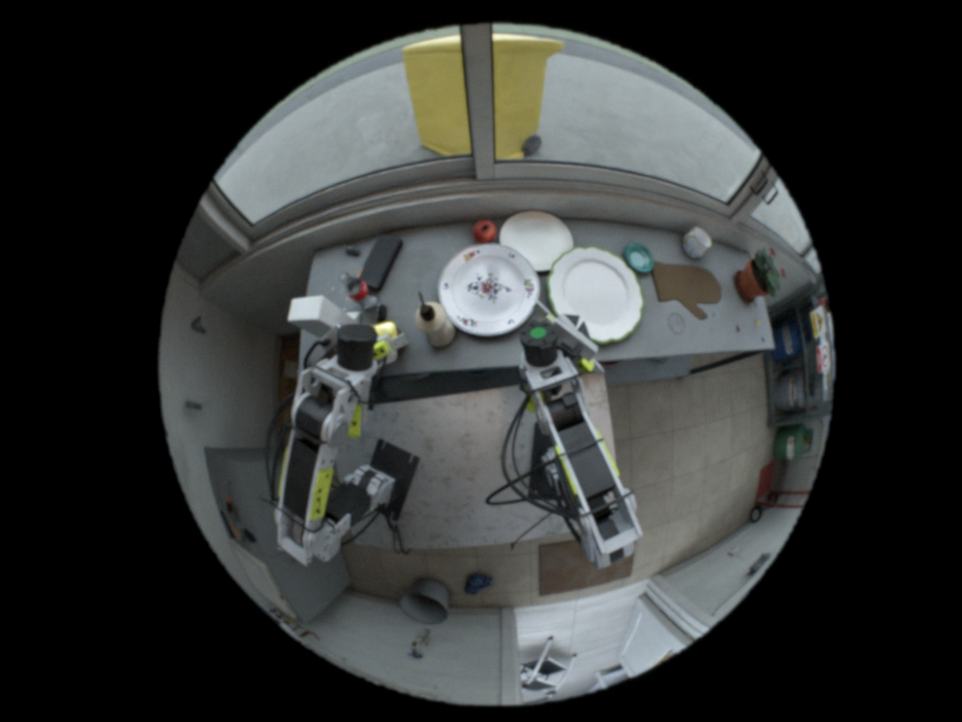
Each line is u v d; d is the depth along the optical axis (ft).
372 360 1.347
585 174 2.115
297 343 5.335
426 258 2.519
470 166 2.154
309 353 1.255
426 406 2.550
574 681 3.441
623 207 2.405
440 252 2.527
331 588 3.374
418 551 4.630
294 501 0.999
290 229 2.239
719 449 4.845
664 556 4.466
